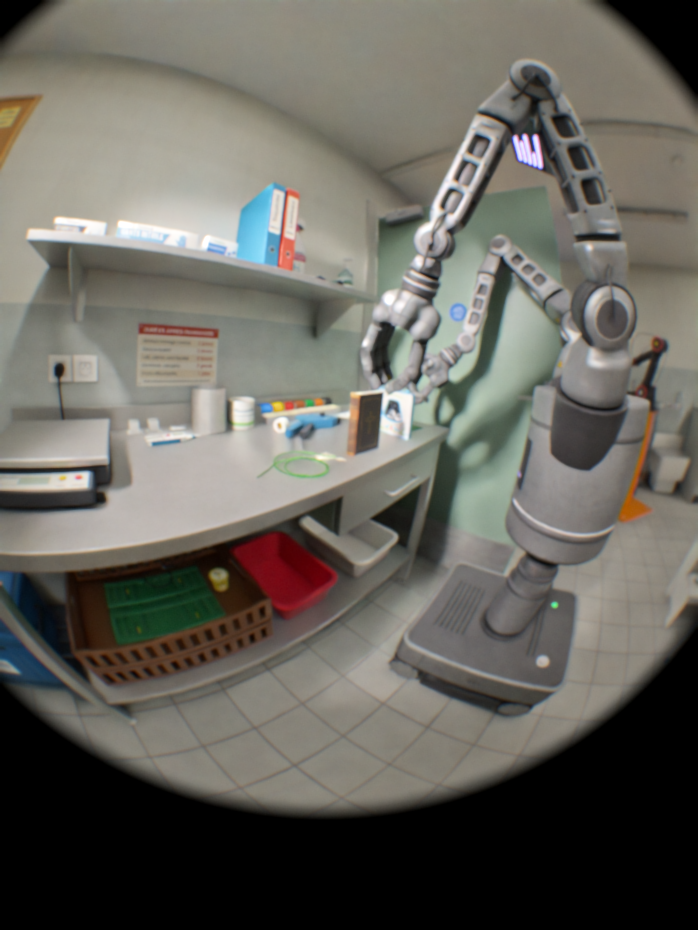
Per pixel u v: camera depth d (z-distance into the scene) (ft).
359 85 2.612
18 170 1.031
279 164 3.384
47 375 1.751
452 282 3.980
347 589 2.716
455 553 3.653
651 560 1.464
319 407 3.931
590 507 1.091
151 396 2.589
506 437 3.313
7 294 1.331
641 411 0.955
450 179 1.310
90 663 0.553
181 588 1.928
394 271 4.799
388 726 0.893
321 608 2.370
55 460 0.998
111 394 2.269
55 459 1.002
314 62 2.186
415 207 4.215
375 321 1.933
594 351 1.087
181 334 2.787
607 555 2.452
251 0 0.995
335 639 2.362
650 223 2.758
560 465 1.360
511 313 3.298
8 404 1.403
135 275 2.347
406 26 1.372
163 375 2.673
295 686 1.541
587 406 1.162
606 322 0.968
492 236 3.413
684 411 3.297
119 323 2.288
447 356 3.125
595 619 1.261
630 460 0.973
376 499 2.277
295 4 1.138
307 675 1.730
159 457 1.880
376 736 0.765
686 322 3.268
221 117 2.607
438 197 1.404
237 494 1.554
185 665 1.154
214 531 1.180
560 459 1.350
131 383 2.425
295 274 2.713
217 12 1.083
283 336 3.769
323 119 3.474
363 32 1.585
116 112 1.636
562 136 0.774
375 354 2.162
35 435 1.159
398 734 0.750
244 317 3.330
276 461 2.150
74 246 1.352
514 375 3.276
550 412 1.539
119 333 2.298
